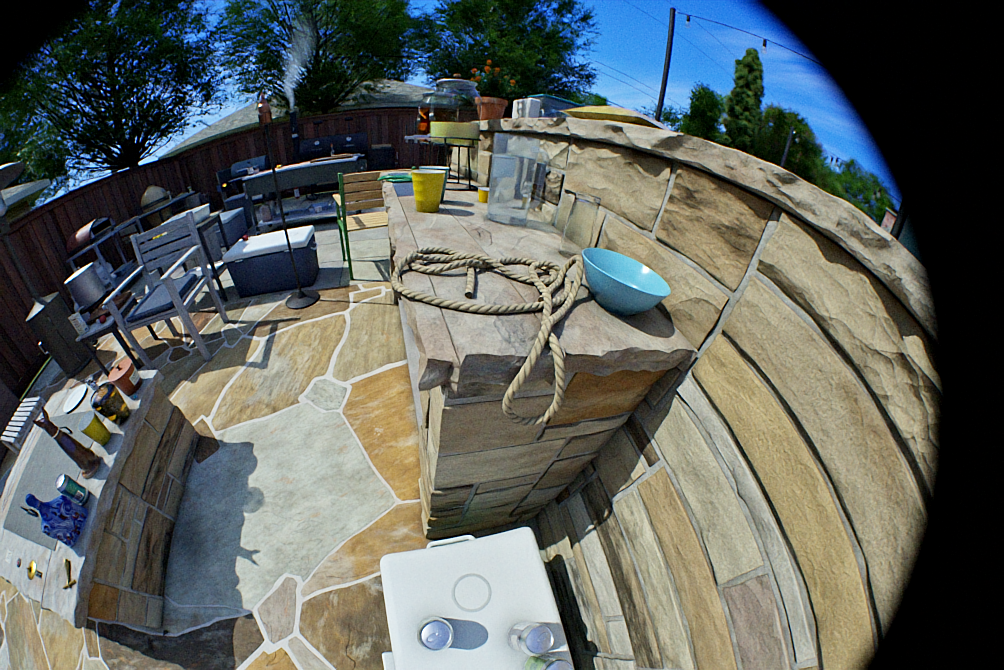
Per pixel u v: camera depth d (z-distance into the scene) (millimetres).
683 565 358
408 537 1013
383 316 1931
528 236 613
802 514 150
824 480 127
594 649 583
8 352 1199
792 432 183
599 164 458
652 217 378
